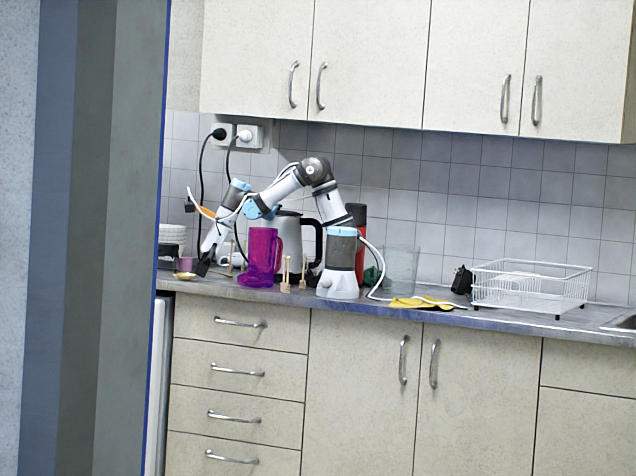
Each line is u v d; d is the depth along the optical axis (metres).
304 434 4.754
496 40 4.699
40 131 2.587
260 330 4.784
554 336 4.409
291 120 5.298
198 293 4.808
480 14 4.711
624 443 4.400
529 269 5.033
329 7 4.886
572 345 4.433
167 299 4.910
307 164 4.720
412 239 5.171
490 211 5.067
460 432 4.572
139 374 3.207
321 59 4.907
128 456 3.200
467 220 5.097
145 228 3.167
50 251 2.596
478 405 4.546
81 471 2.702
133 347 3.171
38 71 2.580
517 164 5.024
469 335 4.542
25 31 2.597
